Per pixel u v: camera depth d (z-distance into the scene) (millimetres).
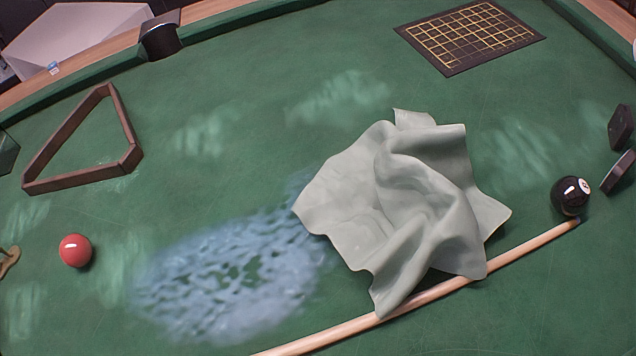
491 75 579
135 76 736
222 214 492
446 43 639
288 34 730
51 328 414
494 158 483
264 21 778
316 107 588
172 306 420
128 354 387
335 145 535
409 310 377
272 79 648
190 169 549
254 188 510
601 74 550
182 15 785
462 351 348
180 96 663
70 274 464
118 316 418
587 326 335
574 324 340
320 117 574
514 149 486
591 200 421
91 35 988
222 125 596
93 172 544
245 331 393
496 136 504
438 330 365
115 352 389
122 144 610
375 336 372
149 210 514
